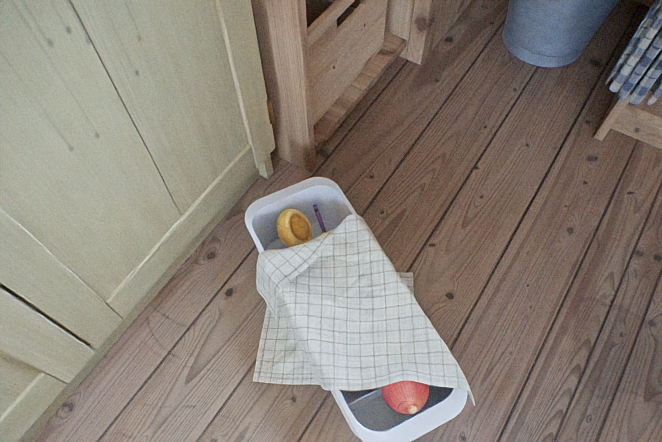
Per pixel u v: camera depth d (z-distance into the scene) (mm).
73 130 500
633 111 920
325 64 871
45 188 506
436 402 752
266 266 748
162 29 534
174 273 874
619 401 774
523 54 1097
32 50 423
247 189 951
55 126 480
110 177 578
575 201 942
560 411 768
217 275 873
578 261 884
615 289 860
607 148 999
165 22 533
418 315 712
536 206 936
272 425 760
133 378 793
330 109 977
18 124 446
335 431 756
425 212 930
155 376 794
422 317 710
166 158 649
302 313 711
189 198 741
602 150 997
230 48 639
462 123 1028
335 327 719
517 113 1040
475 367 799
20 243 505
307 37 705
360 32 927
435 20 1039
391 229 914
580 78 1086
